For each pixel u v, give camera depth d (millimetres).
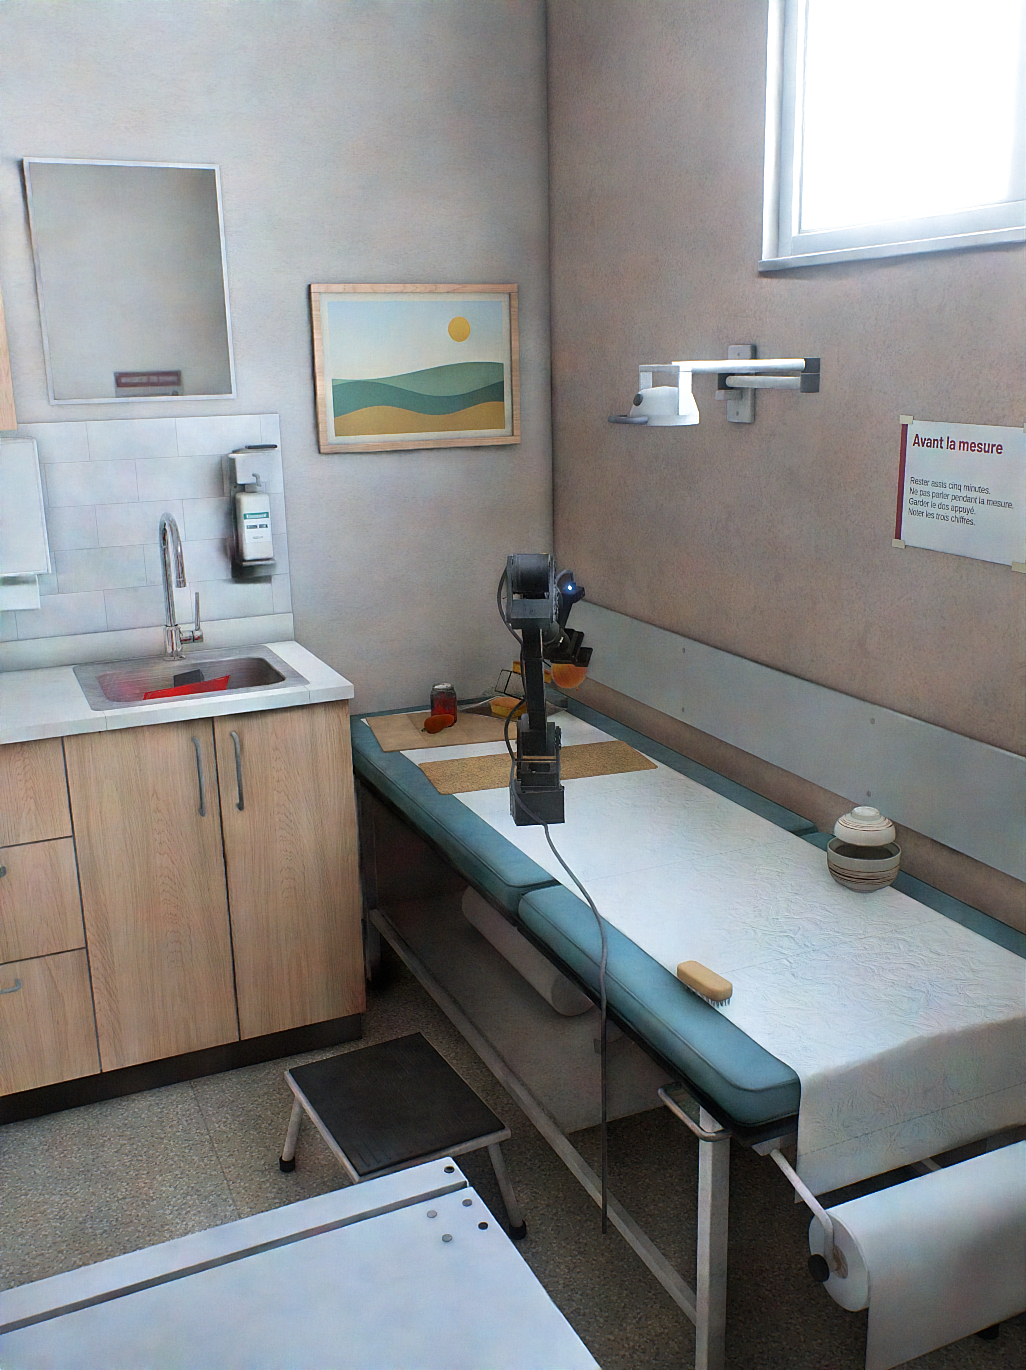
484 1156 2593
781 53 2366
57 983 2653
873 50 2182
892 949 1924
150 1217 2429
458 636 3401
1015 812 2004
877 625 2271
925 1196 1582
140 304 2877
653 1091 2387
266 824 2766
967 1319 1593
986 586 2018
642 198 2818
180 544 2777
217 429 3014
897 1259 1521
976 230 1991
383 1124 2316
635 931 2002
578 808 2549
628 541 3069
